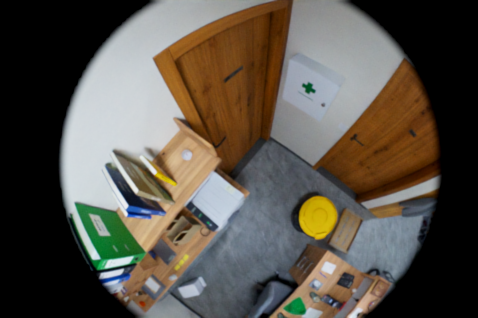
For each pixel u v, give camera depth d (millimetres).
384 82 795
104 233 457
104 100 373
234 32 782
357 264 1982
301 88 1254
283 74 1434
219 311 1795
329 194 2383
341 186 2416
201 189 1335
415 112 796
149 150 725
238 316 1767
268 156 2590
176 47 473
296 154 2531
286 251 2127
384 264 1911
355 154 1761
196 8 402
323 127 1668
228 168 2330
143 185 520
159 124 688
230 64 981
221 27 557
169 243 1348
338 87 997
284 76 1448
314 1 632
